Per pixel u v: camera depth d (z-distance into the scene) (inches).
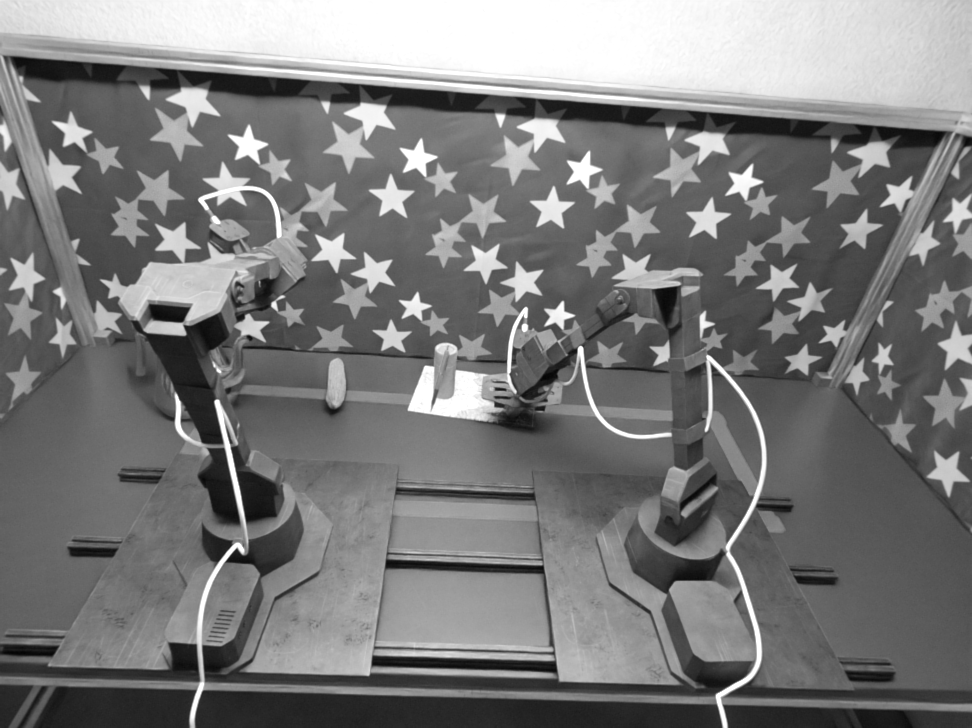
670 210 47.50
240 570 30.70
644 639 31.54
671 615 31.33
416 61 42.78
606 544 36.23
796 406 52.58
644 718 57.95
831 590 36.37
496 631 32.42
